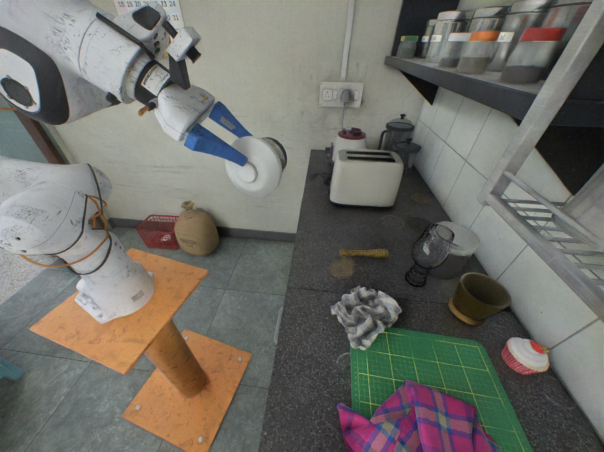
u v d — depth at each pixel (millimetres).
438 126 1073
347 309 594
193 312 1497
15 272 1747
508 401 446
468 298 533
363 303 610
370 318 530
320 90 1263
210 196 1837
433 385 467
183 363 957
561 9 405
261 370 1236
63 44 270
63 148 1692
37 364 1253
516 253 607
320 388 464
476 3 876
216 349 1306
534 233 246
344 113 1346
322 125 1402
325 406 441
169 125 298
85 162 1784
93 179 533
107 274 585
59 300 1561
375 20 1084
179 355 918
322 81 1261
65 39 266
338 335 548
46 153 1670
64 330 628
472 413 407
